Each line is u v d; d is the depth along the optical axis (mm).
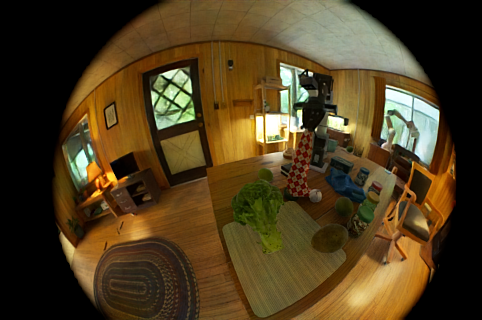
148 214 1258
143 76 736
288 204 383
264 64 1375
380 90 912
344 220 299
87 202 607
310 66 1595
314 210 353
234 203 265
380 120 1227
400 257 409
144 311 259
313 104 281
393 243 530
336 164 572
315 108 280
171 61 821
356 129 1899
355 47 505
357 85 1362
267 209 273
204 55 986
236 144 1984
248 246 268
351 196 353
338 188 413
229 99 1540
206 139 1727
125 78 554
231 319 432
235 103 1552
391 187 384
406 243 472
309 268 203
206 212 1335
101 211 923
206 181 1928
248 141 2045
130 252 709
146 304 330
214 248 947
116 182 1210
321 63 1521
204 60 1038
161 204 1449
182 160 1726
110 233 804
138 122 1072
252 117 1812
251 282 191
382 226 835
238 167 641
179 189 1765
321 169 559
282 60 1391
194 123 1520
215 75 1246
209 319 410
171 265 739
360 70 1069
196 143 1700
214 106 1478
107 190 1123
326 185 460
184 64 954
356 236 241
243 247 266
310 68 1624
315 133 519
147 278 553
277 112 1777
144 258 716
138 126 1101
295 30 636
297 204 380
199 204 1456
